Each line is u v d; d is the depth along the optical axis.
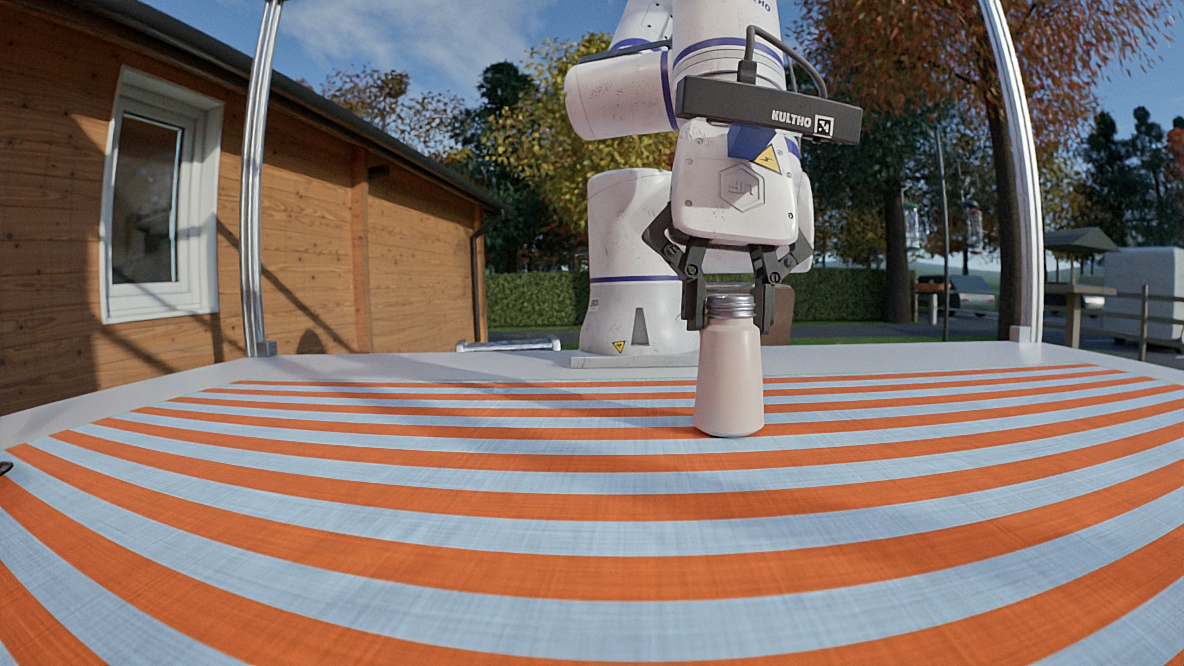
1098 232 1.573
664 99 0.467
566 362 0.751
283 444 0.334
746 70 0.258
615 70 0.473
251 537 0.187
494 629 0.143
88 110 0.864
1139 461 0.176
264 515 0.212
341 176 2.625
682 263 0.354
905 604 0.133
